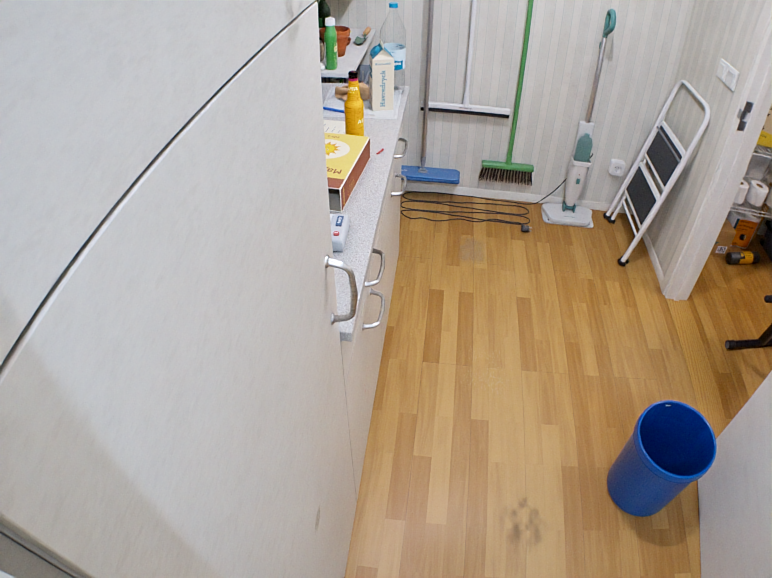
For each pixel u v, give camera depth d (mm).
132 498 268
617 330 2188
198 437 366
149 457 290
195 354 355
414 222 2719
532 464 1731
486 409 1900
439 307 2277
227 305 410
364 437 1588
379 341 1809
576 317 2243
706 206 1954
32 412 183
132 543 264
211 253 369
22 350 176
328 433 935
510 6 2148
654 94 2323
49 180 185
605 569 1434
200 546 368
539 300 2317
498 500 1635
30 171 171
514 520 1580
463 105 2484
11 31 145
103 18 197
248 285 456
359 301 1039
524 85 2419
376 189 1318
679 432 1562
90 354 228
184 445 342
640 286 2396
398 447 1783
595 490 1647
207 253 362
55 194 190
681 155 2082
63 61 177
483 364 2053
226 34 337
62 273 208
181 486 336
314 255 706
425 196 2897
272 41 438
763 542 1102
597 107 2435
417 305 2284
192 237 335
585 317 2243
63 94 183
